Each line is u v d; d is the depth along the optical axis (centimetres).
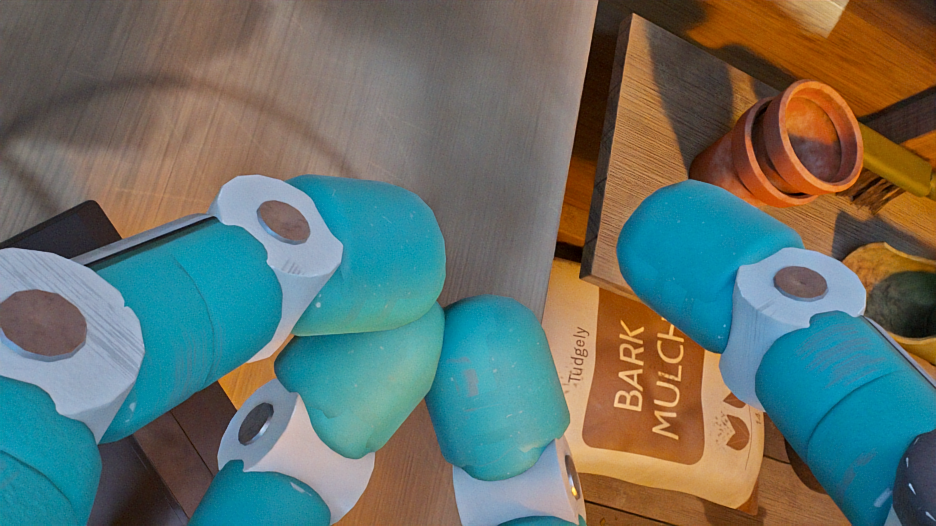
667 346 122.4
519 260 25.1
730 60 89.1
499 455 12.6
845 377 10.1
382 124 24.1
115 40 21.3
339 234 10.6
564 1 28.1
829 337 10.5
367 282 10.9
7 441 6.4
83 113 20.6
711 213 12.3
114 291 8.0
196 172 21.5
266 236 9.9
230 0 22.9
